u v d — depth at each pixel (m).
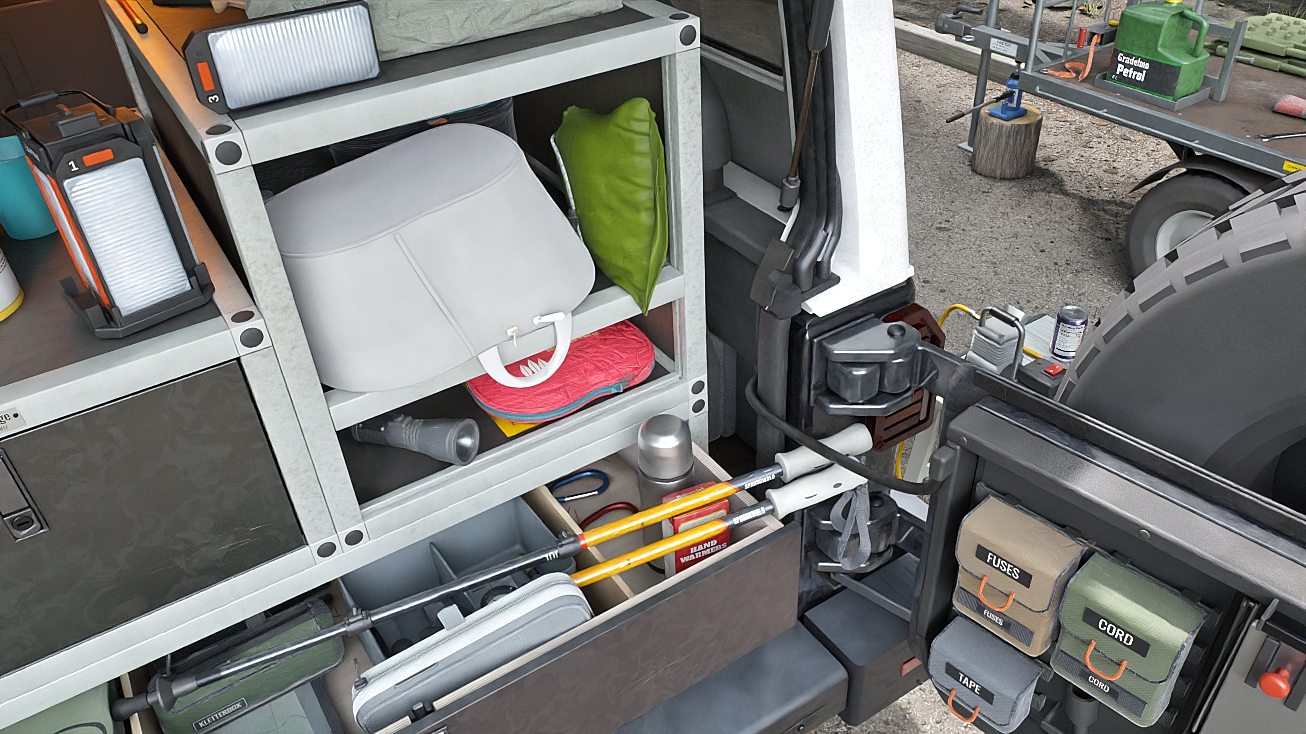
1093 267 3.418
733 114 1.417
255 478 1.012
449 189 1.011
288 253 0.959
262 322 0.932
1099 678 0.977
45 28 1.455
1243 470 0.973
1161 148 4.158
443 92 0.920
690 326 1.250
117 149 0.846
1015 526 1.009
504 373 1.096
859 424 1.233
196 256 0.953
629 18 1.049
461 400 1.306
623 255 1.159
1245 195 2.806
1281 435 0.917
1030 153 3.948
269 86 0.881
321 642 1.077
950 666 1.136
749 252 1.283
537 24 1.029
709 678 1.398
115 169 0.851
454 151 1.078
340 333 0.988
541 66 0.962
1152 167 4.023
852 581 1.400
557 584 1.071
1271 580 0.828
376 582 1.257
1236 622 0.852
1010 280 3.375
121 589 0.989
